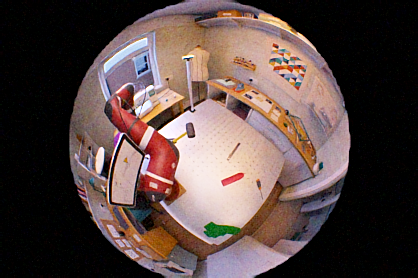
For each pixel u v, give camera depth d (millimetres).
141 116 957
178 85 1528
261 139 871
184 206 556
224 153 787
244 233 821
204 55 909
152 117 982
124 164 189
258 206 545
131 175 221
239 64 938
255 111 943
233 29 403
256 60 773
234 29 395
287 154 856
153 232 502
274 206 1039
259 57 691
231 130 908
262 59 686
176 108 1913
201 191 627
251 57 783
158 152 335
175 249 440
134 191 221
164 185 303
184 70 1338
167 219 949
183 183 650
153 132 335
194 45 928
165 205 541
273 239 484
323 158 352
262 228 811
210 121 955
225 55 1033
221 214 532
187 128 623
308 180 571
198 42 894
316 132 558
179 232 832
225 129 911
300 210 703
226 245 681
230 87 1043
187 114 1000
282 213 892
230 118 989
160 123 1820
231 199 596
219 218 513
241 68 1076
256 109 883
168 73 1160
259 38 353
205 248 641
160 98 1189
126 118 235
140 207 497
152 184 278
